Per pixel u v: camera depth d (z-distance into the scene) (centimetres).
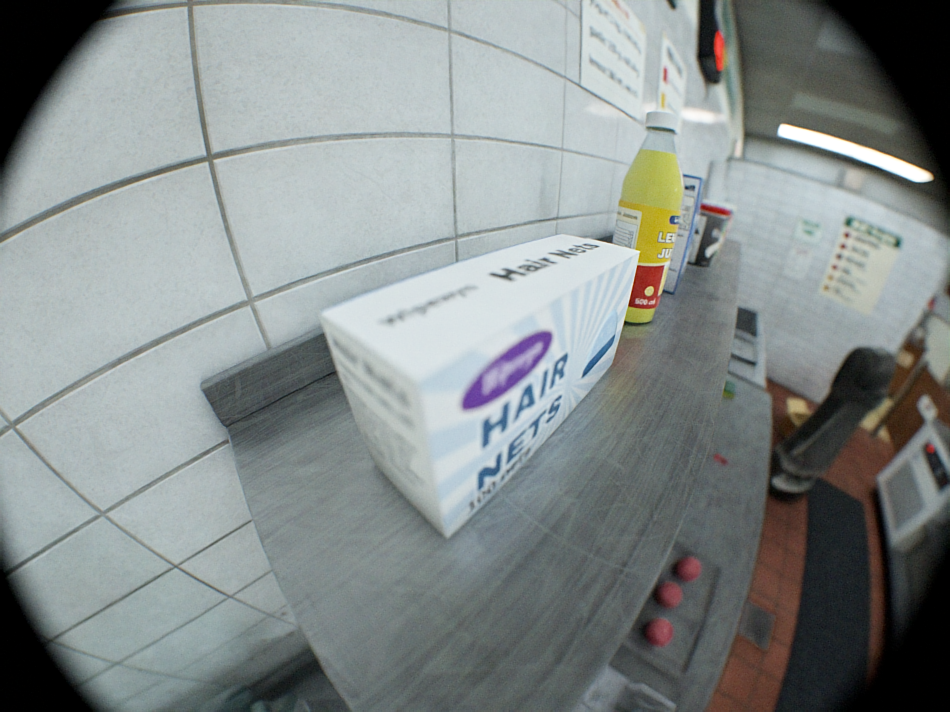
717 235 46.6
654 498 14.6
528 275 14.0
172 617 19.2
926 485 70.3
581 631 9.7
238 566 24.7
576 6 23.6
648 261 26.6
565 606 10.6
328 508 14.6
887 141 119.5
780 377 243.6
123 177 9.1
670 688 36.8
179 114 9.8
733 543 60.2
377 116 18.3
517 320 10.2
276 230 17.5
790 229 186.4
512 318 10.3
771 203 190.1
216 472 20.3
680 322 31.7
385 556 12.7
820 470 124.9
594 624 9.8
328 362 23.8
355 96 16.4
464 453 11.0
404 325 10.0
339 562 12.3
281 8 9.8
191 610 21.0
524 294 12.0
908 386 128.8
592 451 17.6
